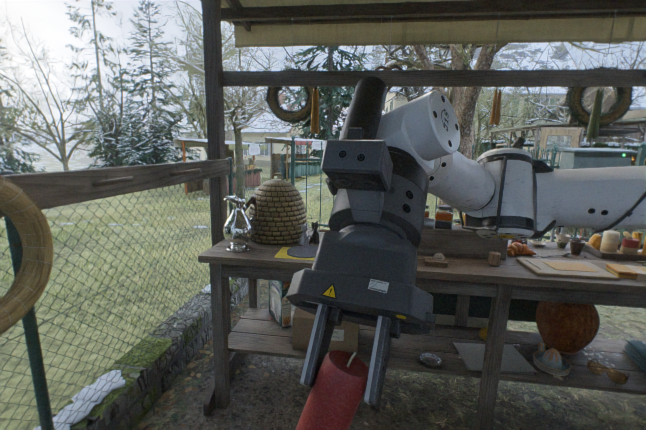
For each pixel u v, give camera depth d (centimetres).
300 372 197.5
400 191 29.7
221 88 166.1
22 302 62.4
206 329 224.8
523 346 175.7
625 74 144.5
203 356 209.7
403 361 160.8
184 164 131.9
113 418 142.8
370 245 28.8
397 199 29.3
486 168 52.1
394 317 26.2
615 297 133.6
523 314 194.5
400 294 25.7
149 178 111.2
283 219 166.6
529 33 203.3
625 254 157.3
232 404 171.9
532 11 177.9
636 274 134.0
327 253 29.5
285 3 201.1
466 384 190.8
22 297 62.9
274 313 196.3
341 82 160.6
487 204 50.8
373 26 213.8
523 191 49.4
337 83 160.9
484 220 51.0
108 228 533.2
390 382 190.9
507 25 203.8
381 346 25.2
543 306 172.7
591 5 173.4
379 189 25.1
